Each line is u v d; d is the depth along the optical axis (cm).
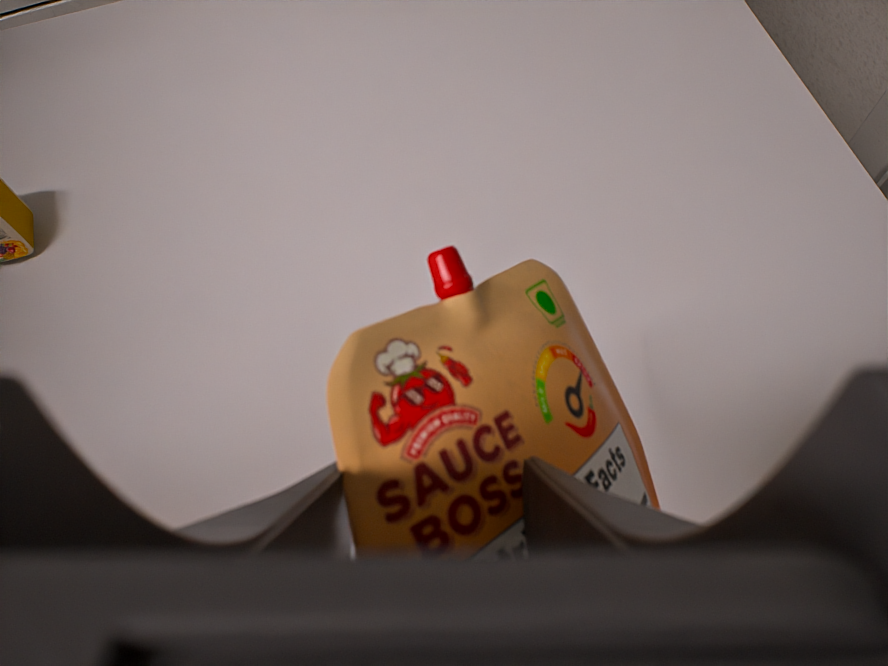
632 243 43.1
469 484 14.2
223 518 9.1
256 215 45.1
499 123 47.4
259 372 40.5
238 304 42.5
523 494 14.7
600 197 44.6
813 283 41.5
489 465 14.6
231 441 38.9
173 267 43.7
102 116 49.1
